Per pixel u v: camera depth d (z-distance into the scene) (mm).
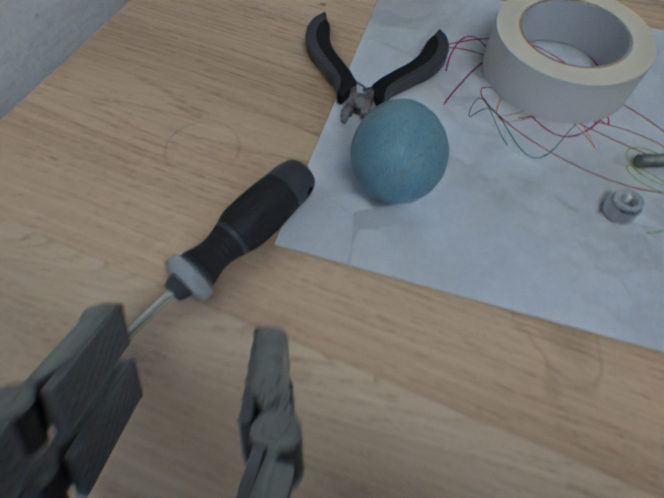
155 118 342
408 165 255
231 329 260
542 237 292
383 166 257
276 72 368
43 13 398
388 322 263
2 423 121
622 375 249
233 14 406
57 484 141
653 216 300
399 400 241
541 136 335
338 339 258
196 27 396
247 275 277
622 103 341
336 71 351
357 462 226
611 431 235
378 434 233
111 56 376
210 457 227
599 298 271
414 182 260
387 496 219
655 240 291
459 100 353
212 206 302
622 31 344
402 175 257
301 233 292
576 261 283
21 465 126
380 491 220
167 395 242
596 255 285
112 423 167
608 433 234
